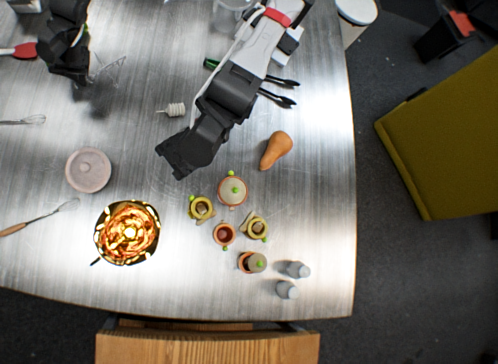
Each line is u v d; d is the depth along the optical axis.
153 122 0.821
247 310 0.682
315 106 0.909
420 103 1.491
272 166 0.823
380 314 1.484
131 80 0.854
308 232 0.772
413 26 2.382
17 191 0.704
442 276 1.607
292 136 0.863
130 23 0.921
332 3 1.085
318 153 0.856
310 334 0.568
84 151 0.716
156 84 0.860
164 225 0.732
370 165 1.820
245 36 0.940
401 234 1.682
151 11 0.947
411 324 1.471
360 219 1.685
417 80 2.150
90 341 1.269
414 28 2.375
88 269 0.668
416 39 2.326
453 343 1.428
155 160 0.786
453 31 1.829
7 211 0.682
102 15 0.919
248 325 0.997
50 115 0.786
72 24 0.622
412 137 1.625
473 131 1.215
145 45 0.900
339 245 0.769
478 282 1.614
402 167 1.777
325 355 1.372
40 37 0.584
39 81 0.815
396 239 1.667
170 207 0.750
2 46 0.836
